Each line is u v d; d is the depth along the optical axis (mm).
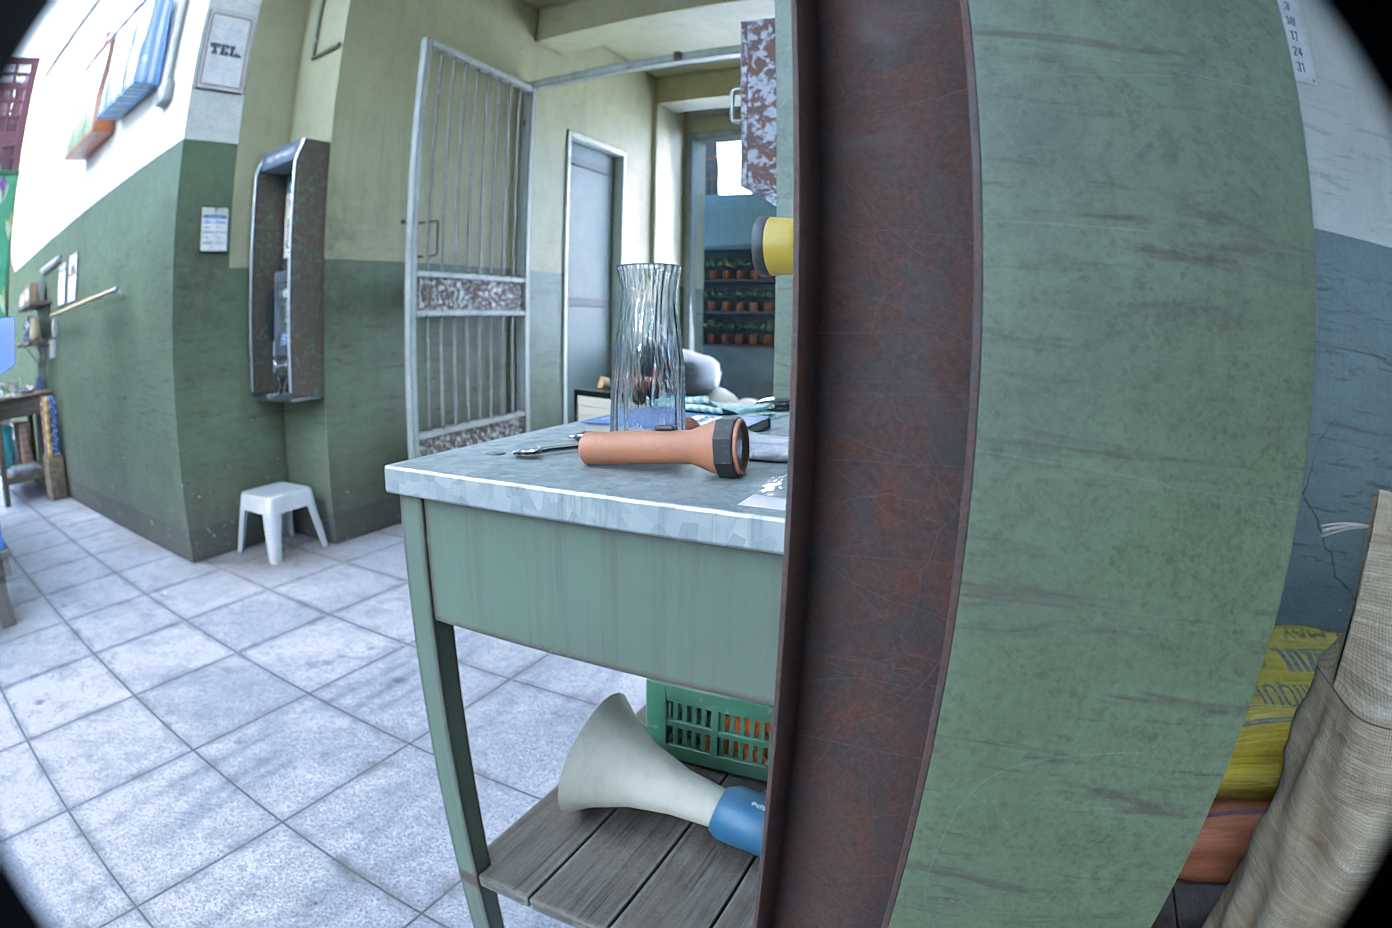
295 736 1426
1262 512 288
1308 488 918
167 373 2360
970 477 358
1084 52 285
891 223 393
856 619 446
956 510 408
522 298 3801
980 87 315
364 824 1163
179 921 769
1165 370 303
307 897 929
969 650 373
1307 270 254
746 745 1107
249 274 2621
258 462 2806
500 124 3531
